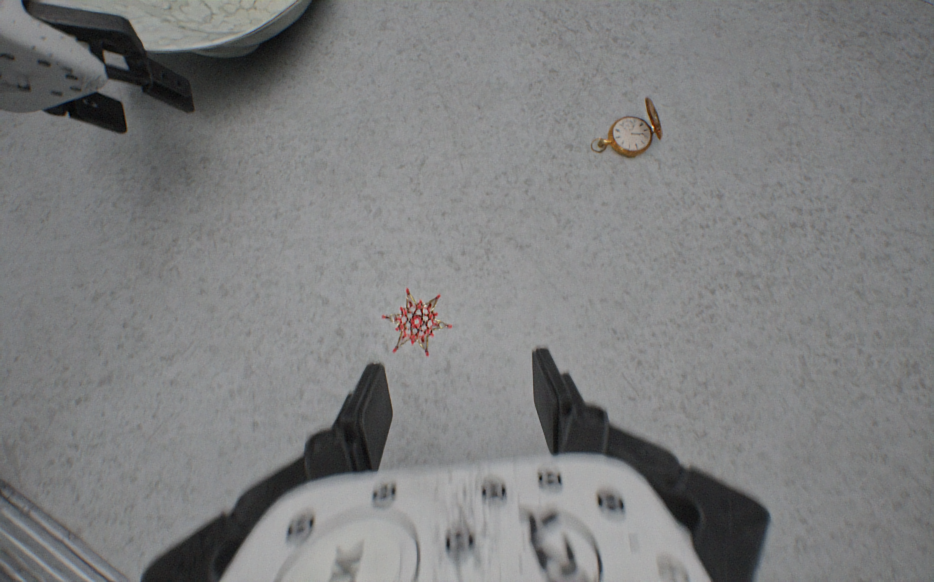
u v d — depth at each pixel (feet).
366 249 1.237
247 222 1.273
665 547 0.223
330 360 1.157
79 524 1.071
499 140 1.316
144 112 1.387
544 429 0.471
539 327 1.161
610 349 1.139
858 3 1.404
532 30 1.420
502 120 1.334
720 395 1.100
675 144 1.292
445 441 1.093
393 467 1.081
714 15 1.411
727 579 0.245
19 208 1.311
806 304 1.153
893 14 1.388
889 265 1.173
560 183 1.271
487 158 1.301
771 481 1.043
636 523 0.238
